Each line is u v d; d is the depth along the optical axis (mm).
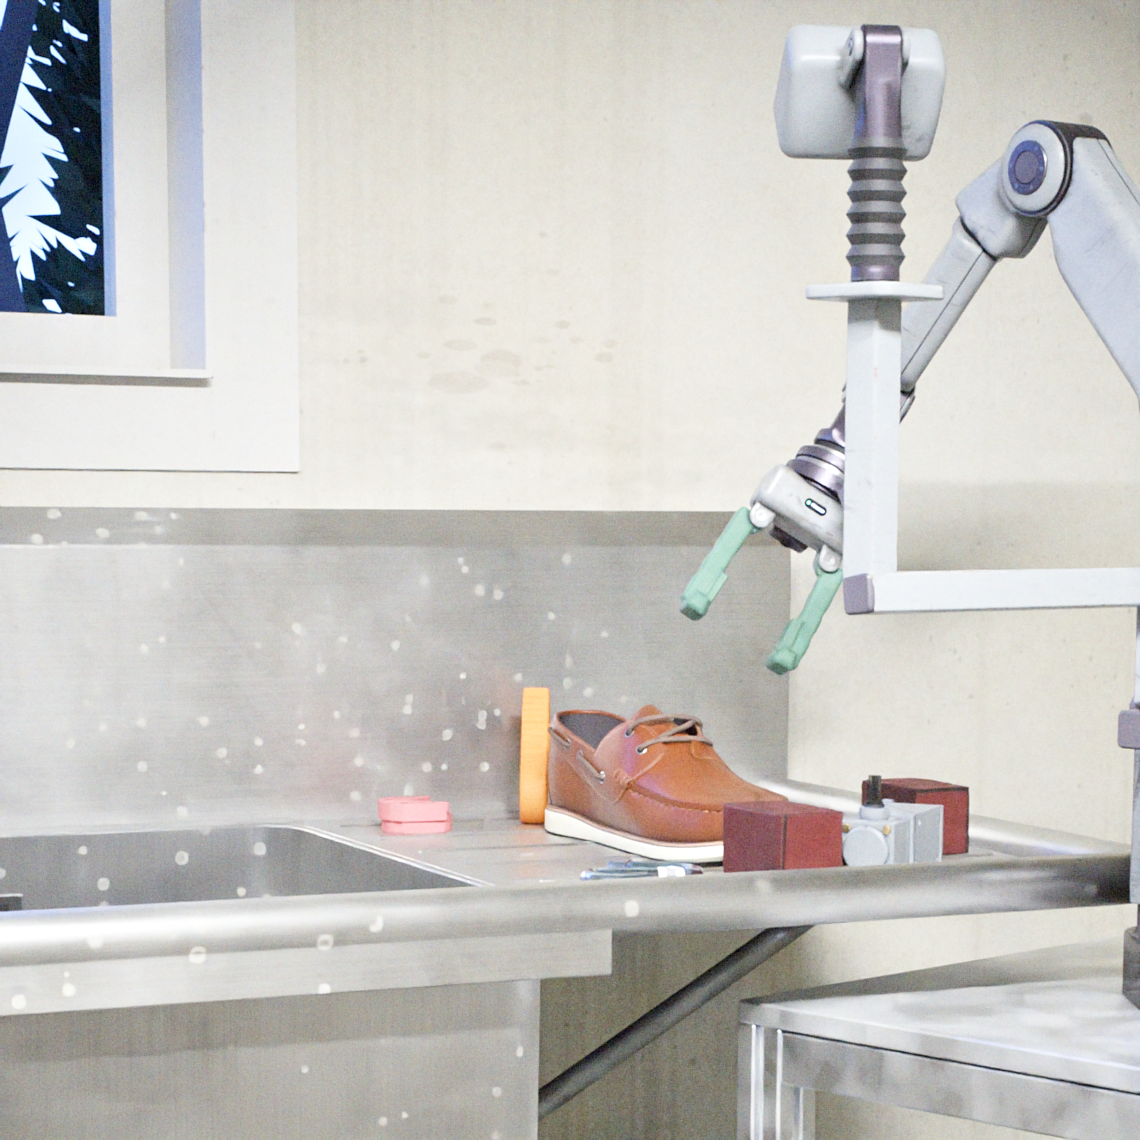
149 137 2509
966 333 2769
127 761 2416
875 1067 2024
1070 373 2824
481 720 2548
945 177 2740
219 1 2422
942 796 2270
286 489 2500
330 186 2486
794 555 2718
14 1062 1825
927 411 2761
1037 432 2816
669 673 2621
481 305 2557
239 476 2481
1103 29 2795
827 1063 2054
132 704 2412
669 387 2643
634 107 2597
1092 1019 2039
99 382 2415
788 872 2014
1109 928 2919
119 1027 1852
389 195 2509
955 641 2803
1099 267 2165
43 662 2377
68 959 1791
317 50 2468
